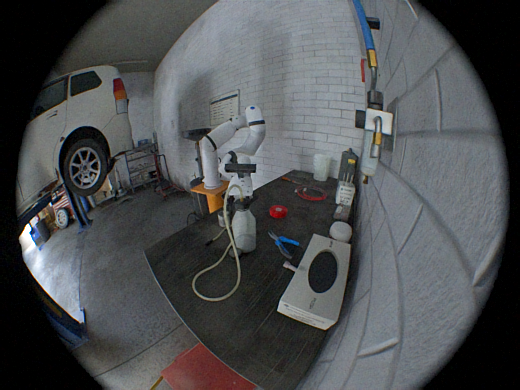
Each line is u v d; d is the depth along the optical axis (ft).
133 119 9.254
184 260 1.207
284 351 0.524
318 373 0.297
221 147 6.103
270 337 0.626
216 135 2.091
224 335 0.621
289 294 0.756
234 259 1.234
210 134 2.061
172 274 1.026
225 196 1.719
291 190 2.851
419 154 0.311
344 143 3.244
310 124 3.599
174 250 1.309
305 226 1.770
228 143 5.755
